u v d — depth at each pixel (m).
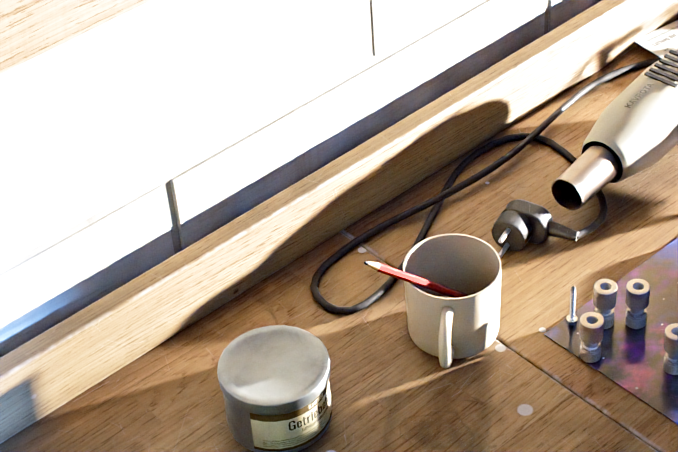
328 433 1.388
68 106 1.348
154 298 1.444
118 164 1.418
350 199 1.571
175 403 1.424
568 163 1.649
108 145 1.399
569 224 1.578
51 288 1.434
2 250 1.373
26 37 1.253
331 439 1.383
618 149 1.571
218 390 1.433
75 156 1.380
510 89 1.668
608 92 1.736
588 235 1.564
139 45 1.370
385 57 1.604
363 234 1.569
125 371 1.457
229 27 1.432
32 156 1.347
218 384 1.439
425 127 1.600
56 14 1.263
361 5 1.538
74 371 1.418
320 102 1.563
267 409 1.332
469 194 1.620
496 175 1.640
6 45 1.244
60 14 1.265
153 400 1.428
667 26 1.806
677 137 1.614
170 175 1.474
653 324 1.467
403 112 1.659
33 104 1.322
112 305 1.420
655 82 1.617
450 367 1.440
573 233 1.537
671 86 1.611
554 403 1.402
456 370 1.437
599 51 1.748
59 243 1.417
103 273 1.470
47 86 1.323
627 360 1.434
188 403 1.423
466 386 1.422
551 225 1.543
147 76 1.393
